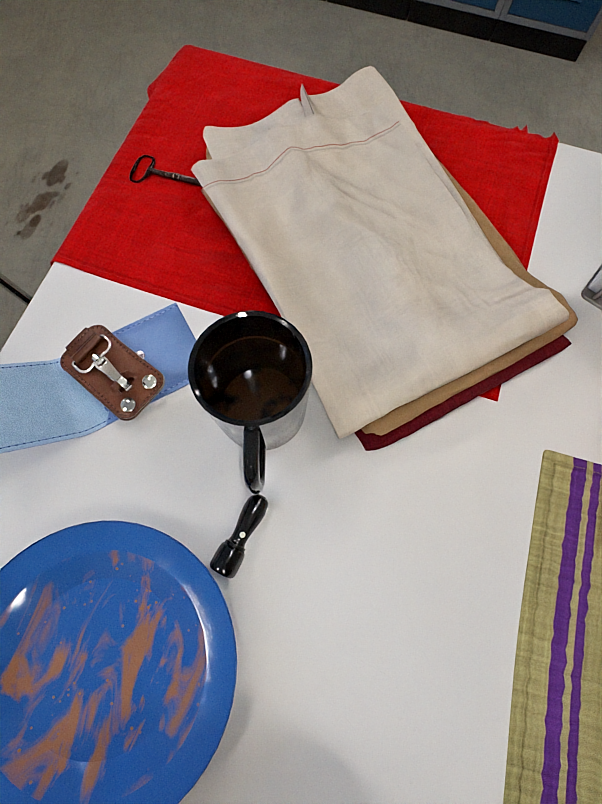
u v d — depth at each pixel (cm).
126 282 41.8
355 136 43.8
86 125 143.5
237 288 41.7
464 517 35.7
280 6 160.4
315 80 49.3
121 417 36.4
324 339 36.8
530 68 151.8
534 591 34.0
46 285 41.8
